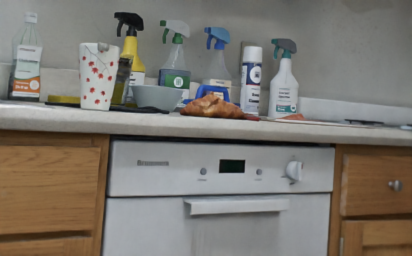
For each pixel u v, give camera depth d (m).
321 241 1.361
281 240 1.295
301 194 1.329
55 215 0.999
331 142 1.337
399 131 1.468
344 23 2.280
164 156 1.128
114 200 1.078
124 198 1.090
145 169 1.105
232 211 1.180
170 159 1.135
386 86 2.411
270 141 1.357
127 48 1.648
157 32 1.830
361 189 1.408
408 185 1.503
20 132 0.987
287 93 1.947
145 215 1.112
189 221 1.165
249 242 1.246
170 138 1.205
